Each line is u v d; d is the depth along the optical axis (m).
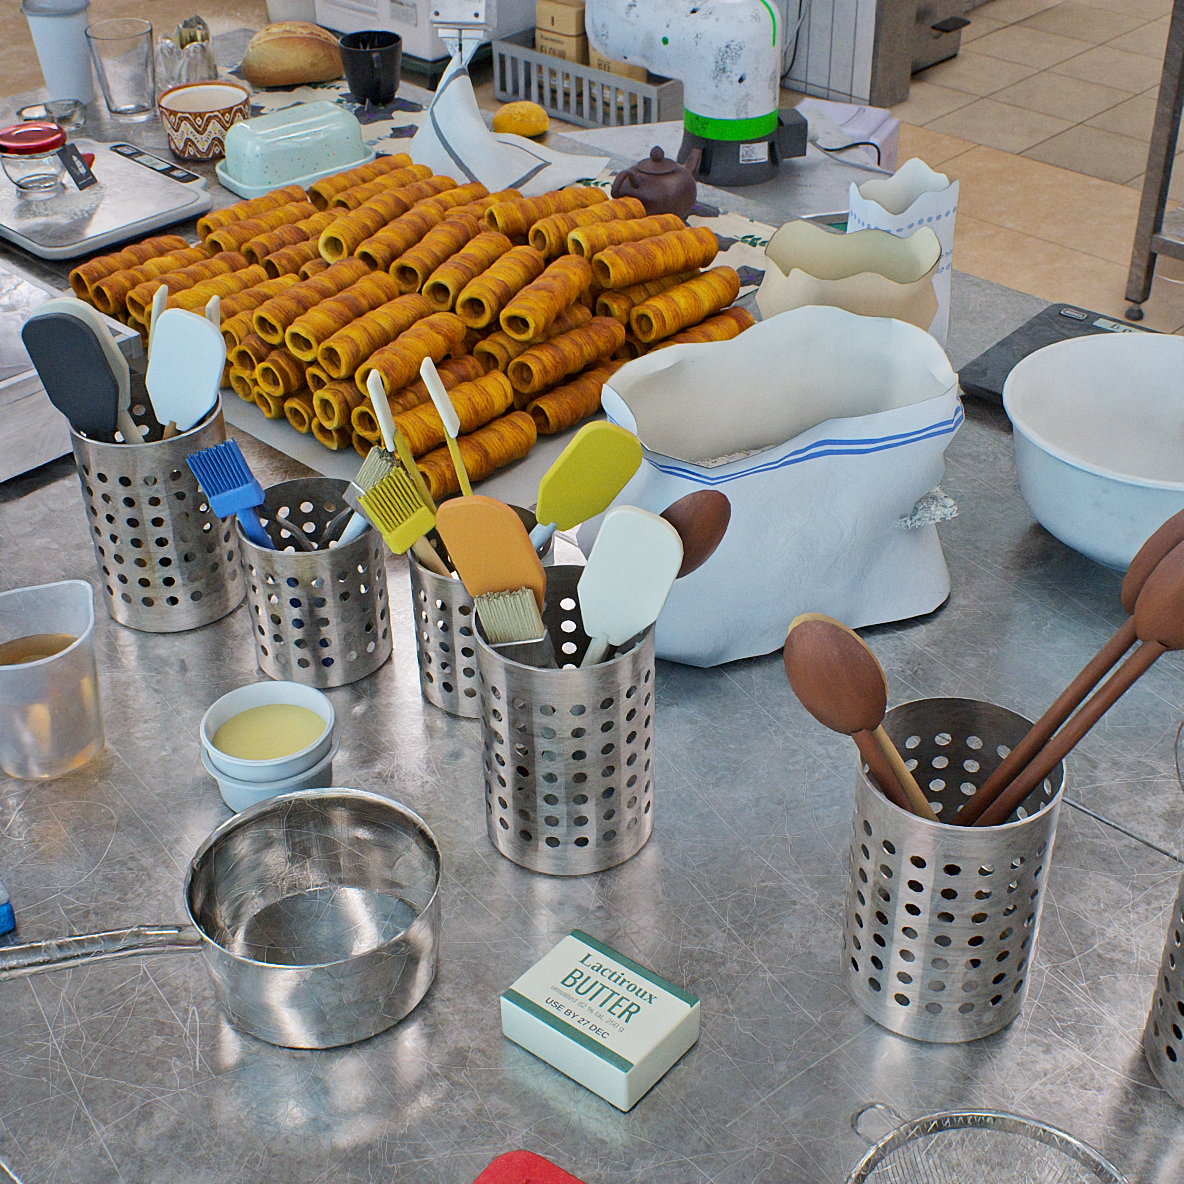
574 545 1.587
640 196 2.109
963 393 1.798
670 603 1.391
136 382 1.476
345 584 1.368
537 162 2.262
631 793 1.217
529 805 1.207
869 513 1.392
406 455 1.339
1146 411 1.641
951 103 4.914
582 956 1.127
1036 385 1.594
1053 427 1.627
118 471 1.391
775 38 2.485
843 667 1.010
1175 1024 1.088
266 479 1.680
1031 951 1.103
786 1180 1.031
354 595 1.378
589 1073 1.076
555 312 1.726
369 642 1.412
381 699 1.404
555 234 1.844
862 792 1.056
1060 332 1.859
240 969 1.076
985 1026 1.107
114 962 1.178
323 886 1.226
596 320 1.764
